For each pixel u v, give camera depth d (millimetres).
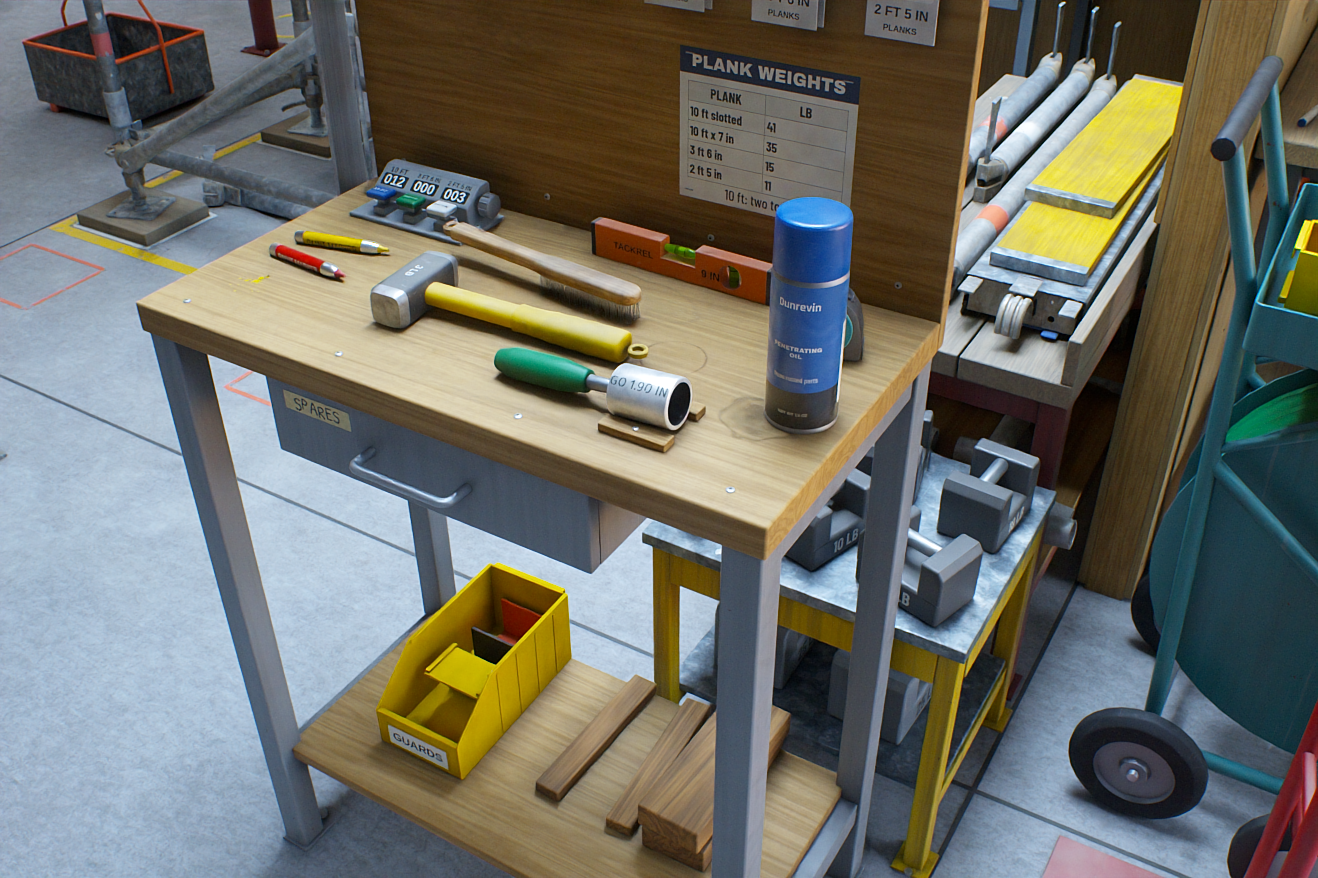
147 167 3986
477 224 1483
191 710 2074
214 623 2247
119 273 3379
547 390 1195
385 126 1570
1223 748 1988
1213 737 2007
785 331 1080
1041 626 2225
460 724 1777
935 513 1765
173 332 1336
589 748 1720
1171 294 1947
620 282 1291
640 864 1587
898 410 1289
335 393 1237
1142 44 3200
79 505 2534
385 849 1847
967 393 1852
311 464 2646
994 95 2664
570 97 1399
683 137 1347
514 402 1178
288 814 1816
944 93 1171
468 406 1173
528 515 1185
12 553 2410
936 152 1205
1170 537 1738
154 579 2346
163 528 2472
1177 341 1979
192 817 1894
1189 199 1860
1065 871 1796
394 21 1477
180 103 4455
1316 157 1755
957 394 1862
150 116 4362
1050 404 1746
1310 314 1503
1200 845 1835
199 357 1393
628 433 1120
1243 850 1685
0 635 2222
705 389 1194
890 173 1241
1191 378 1999
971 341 1834
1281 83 1918
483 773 1709
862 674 1558
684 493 1061
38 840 1856
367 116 4330
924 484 1821
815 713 1868
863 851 1838
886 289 1310
